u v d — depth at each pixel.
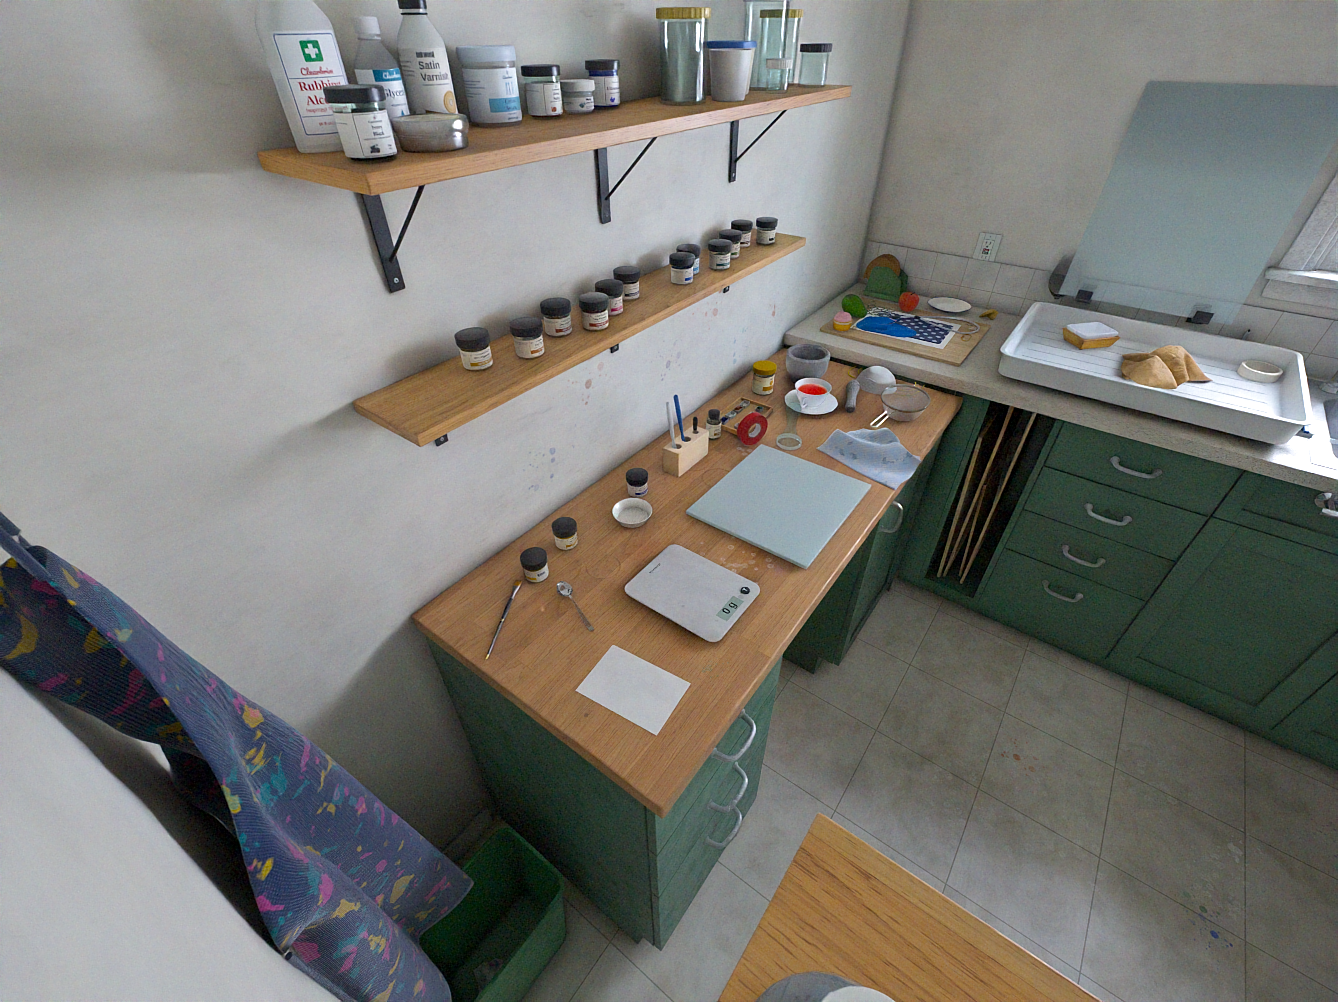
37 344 0.599
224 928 0.419
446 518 1.118
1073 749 1.816
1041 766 1.776
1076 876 1.549
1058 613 1.964
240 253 0.707
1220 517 1.553
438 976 0.850
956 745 1.829
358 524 0.971
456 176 0.652
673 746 0.923
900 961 0.271
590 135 0.778
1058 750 1.814
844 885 0.295
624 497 1.407
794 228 1.799
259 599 0.884
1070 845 1.606
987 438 1.972
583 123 0.848
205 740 0.493
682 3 1.113
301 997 0.467
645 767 0.897
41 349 0.603
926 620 2.209
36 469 0.634
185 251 0.665
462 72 0.799
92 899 0.264
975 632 2.165
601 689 1.002
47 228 0.576
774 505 1.359
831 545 1.273
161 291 0.661
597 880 1.356
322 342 0.819
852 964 0.270
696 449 1.486
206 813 0.740
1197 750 1.811
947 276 2.189
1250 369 1.670
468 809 1.550
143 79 0.590
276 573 0.890
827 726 1.881
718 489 1.407
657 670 1.031
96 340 0.634
